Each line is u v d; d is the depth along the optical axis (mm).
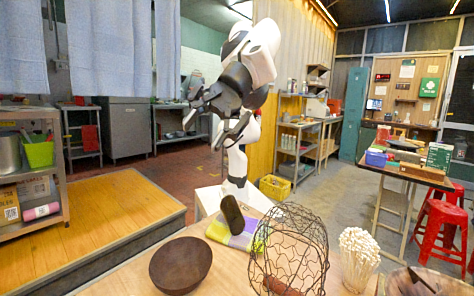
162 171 3474
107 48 1367
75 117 3490
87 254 1331
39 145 1405
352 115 4576
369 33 4632
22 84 1093
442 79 3860
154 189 2231
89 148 3192
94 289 515
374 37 4585
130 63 1497
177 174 3404
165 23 1683
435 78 3860
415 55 4081
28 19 1066
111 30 1368
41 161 1433
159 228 1767
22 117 1280
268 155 3220
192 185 3063
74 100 3369
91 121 3633
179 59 1773
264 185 3108
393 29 4347
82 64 1277
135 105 3570
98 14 1305
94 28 1322
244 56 436
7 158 1290
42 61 1137
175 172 3477
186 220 2246
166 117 4873
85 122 3613
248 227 776
